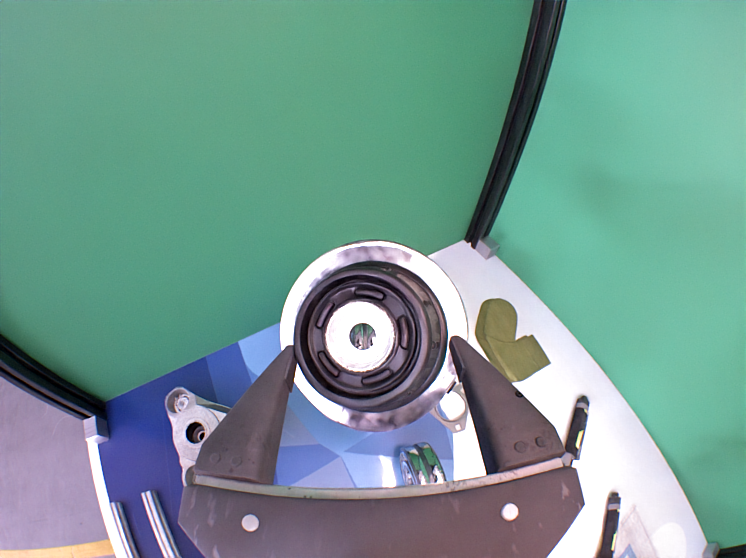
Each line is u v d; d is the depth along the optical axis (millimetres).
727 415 185
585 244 425
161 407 403
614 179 326
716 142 144
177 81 177
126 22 110
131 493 300
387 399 127
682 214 238
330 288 149
